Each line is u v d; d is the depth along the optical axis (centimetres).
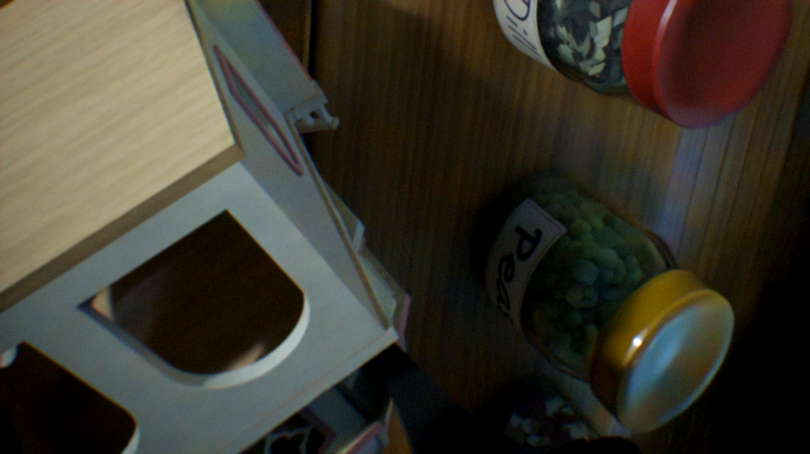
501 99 28.0
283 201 12.0
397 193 26.8
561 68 23.1
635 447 10.3
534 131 29.5
